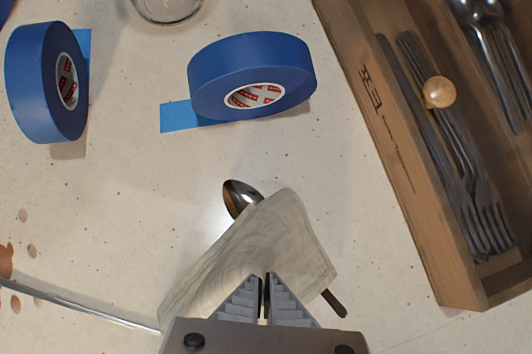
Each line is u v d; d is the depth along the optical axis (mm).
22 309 296
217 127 335
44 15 354
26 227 311
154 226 315
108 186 321
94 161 325
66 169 323
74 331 294
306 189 326
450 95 250
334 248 316
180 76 344
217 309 169
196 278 305
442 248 273
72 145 327
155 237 313
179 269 308
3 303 296
